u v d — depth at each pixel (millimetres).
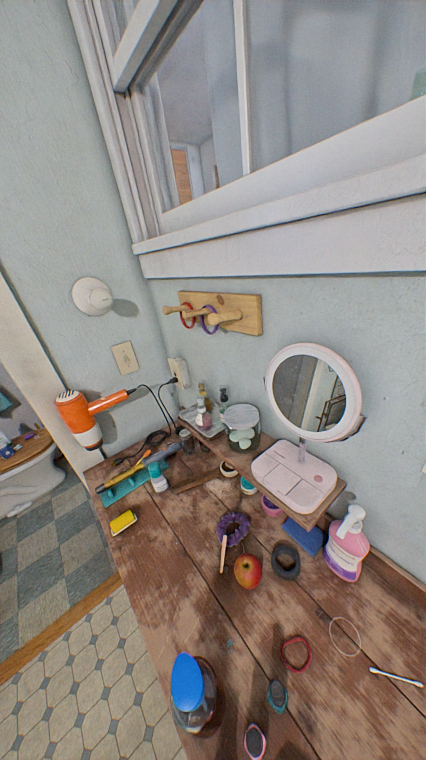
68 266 663
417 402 321
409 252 252
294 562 542
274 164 383
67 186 606
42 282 640
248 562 507
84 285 686
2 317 600
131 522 657
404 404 335
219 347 637
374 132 281
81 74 556
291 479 472
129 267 759
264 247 385
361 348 349
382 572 491
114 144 596
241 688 398
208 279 554
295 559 532
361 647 419
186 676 307
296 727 359
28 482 1762
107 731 879
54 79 534
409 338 298
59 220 619
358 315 333
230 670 416
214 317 448
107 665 1024
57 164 582
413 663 396
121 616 1161
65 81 545
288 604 481
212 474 787
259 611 478
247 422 538
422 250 244
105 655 1052
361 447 421
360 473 447
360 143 295
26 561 1448
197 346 729
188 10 398
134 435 988
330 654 417
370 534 494
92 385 813
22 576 1377
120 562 591
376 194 243
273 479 477
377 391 357
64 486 1919
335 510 548
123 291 773
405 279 276
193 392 904
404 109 257
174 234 534
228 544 576
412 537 417
